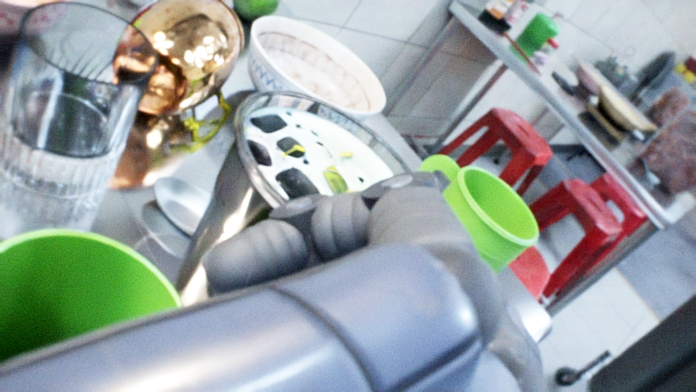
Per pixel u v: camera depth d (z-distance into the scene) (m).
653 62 3.581
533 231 0.443
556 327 2.129
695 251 4.543
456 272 0.060
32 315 0.217
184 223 0.369
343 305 0.052
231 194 0.219
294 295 0.053
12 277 0.189
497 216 0.480
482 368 0.063
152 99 0.396
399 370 0.051
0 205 0.293
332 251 0.101
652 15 2.799
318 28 1.385
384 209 0.086
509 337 0.078
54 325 0.229
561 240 2.795
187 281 0.258
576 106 1.510
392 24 1.552
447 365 0.053
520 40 1.760
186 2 0.399
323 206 0.102
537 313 0.557
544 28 1.838
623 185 1.321
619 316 2.564
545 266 1.372
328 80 0.599
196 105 0.418
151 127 0.420
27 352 0.236
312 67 0.597
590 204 1.984
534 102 2.766
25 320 0.217
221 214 0.226
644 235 1.323
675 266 3.793
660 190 1.425
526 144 2.017
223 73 0.420
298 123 0.258
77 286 0.215
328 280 0.055
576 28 2.331
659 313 2.925
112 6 0.510
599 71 2.588
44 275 0.202
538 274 1.322
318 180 0.234
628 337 2.459
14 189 0.306
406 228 0.073
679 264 3.902
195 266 0.250
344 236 0.099
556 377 1.836
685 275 3.800
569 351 2.056
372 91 0.573
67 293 0.216
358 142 0.279
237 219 0.218
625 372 1.590
